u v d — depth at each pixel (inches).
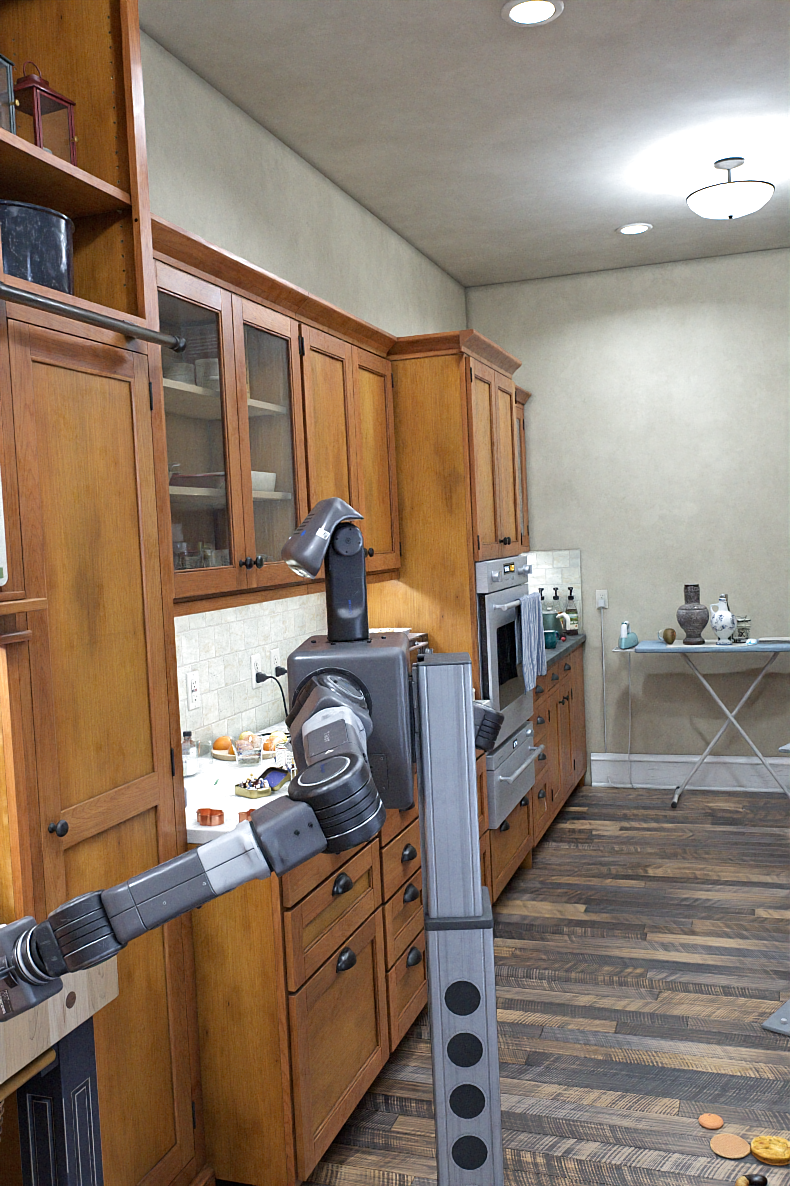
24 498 73.91
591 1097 112.71
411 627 160.31
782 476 230.31
